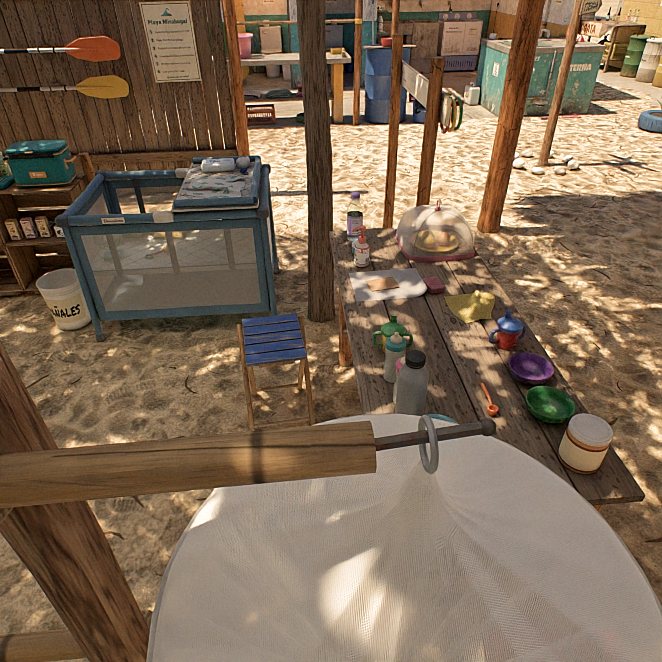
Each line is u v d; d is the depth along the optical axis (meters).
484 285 1.928
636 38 8.953
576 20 4.540
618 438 2.264
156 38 3.977
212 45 4.041
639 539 1.867
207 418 2.396
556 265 3.572
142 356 2.789
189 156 4.500
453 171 5.223
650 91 8.275
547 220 4.191
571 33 4.607
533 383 1.436
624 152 5.662
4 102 4.158
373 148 5.908
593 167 5.254
